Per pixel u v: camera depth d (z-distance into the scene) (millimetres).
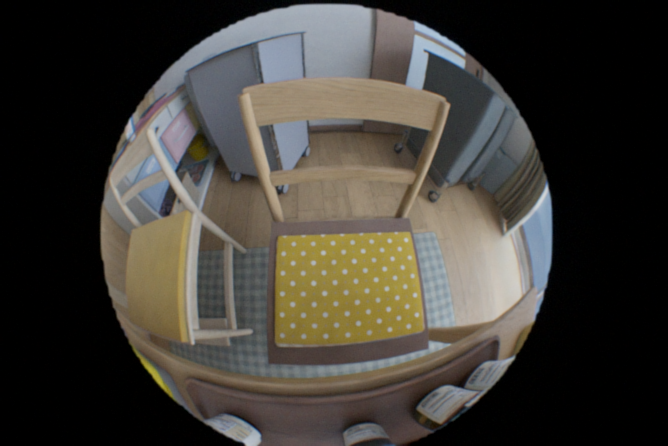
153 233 415
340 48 749
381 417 108
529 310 134
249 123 285
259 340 745
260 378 146
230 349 711
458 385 112
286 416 110
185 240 423
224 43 510
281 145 846
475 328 297
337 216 1036
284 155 916
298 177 420
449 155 791
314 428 103
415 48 645
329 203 1073
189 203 462
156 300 327
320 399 112
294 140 960
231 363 677
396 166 1217
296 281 433
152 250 390
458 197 1118
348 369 692
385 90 255
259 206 1065
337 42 702
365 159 1238
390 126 1327
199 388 110
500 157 874
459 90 499
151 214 570
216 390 105
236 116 658
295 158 1064
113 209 413
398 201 1085
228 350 708
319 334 380
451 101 592
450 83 522
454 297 825
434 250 943
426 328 382
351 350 368
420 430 83
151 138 251
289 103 274
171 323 307
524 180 707
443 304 809
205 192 1114
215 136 808
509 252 923
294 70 636
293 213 1043
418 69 819
